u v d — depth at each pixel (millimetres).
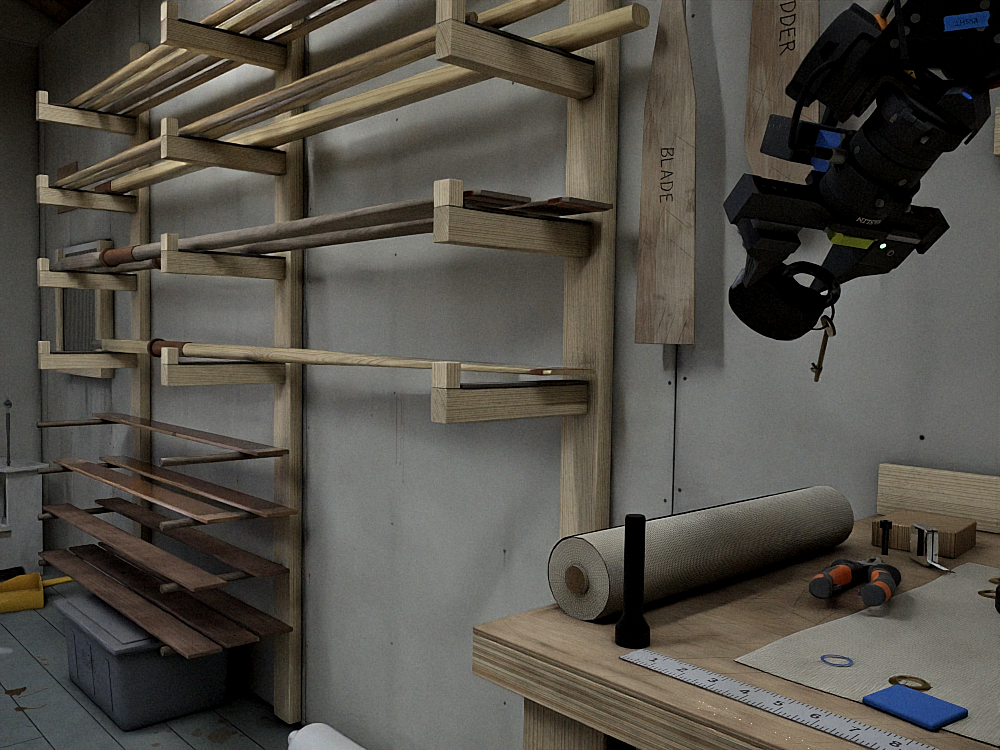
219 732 2409
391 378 2091
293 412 2382
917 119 584
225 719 2490
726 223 1401
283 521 2415
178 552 3064
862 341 1241
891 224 691
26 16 4145
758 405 1366
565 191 1659
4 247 4134
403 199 2039
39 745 2312
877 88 602
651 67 1424
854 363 1250
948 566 934
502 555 1814
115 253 2644
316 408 2350
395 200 2062
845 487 1264
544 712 703
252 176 2590
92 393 3705
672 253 1402
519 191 1751
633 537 674
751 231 679
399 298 2059
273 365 2364
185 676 2491
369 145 2137
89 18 3632
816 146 631
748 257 724
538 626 722
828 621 744
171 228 3043
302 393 2402
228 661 2590
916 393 1187
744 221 689
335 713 2316
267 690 2597
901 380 1201
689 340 1382
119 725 2415
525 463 1757
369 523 2175
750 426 1377
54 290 4073
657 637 700
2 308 4141
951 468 1155
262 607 2607
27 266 4204
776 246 678
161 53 2427
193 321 2924
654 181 1425
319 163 2310
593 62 1539
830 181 658
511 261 1773
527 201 1424
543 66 1462
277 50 2326
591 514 1574
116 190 3058
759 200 647
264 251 2273
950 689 599
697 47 1433
